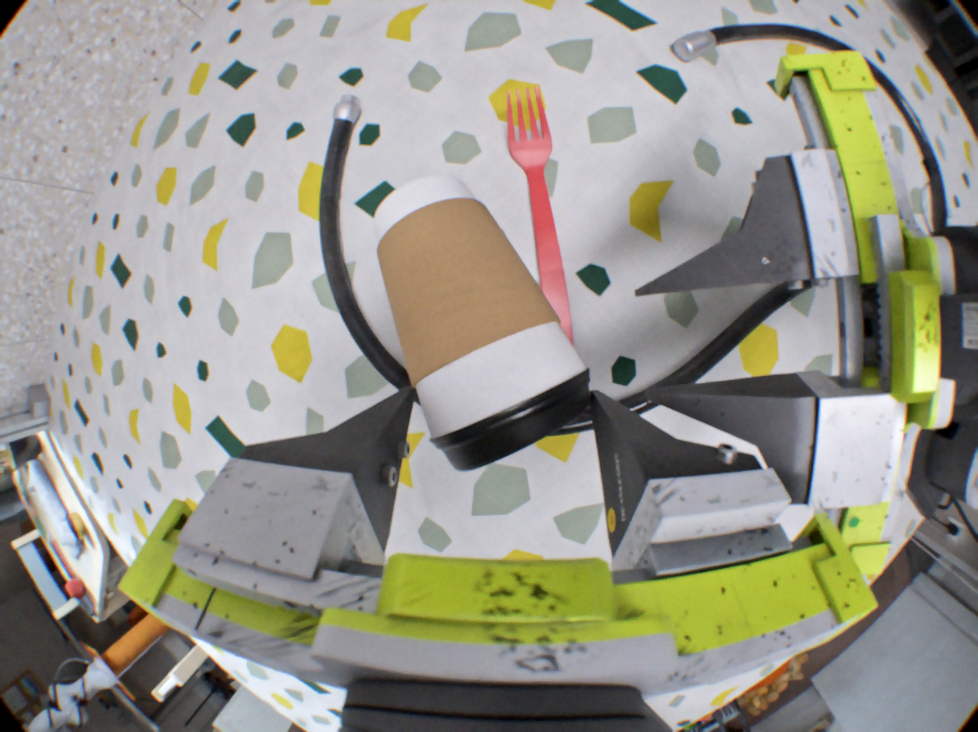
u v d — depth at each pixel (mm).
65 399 302
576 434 237
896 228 58
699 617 57
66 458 322
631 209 213
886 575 1023
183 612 51
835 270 71
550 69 202
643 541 76
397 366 230
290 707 336
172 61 218
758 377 115
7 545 680
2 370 214
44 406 300
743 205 203
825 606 50
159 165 237
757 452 227
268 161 228
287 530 64
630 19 187
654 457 87
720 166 201
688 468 82
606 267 220
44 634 797
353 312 226
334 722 329
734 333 205
